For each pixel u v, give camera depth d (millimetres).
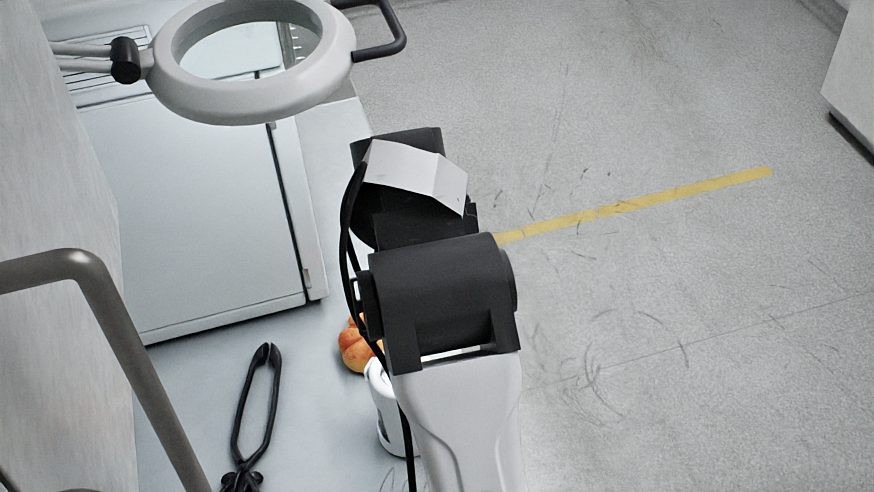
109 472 380
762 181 2674
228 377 1150
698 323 2306
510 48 3210
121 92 894
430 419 430
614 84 3037
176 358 1175
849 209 2578
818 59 3097
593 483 2000
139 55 672
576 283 2416
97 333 423
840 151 2756
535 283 2422
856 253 2457
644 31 3256
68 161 455
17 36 412
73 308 389
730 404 2132
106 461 379
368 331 448
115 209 559
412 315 433
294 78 644
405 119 2943
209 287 1128
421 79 3096
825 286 2378
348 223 481
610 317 2330
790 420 2095
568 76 3079
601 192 2664
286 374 1151
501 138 2857
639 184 2683
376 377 979
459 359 452
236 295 1154
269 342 1188
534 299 2382
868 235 2503
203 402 1125
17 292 314
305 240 1121
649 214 2592
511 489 434
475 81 3077
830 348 2236
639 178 2702
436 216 493
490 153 2807
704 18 3302
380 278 436
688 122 2881
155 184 988
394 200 491
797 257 2455
